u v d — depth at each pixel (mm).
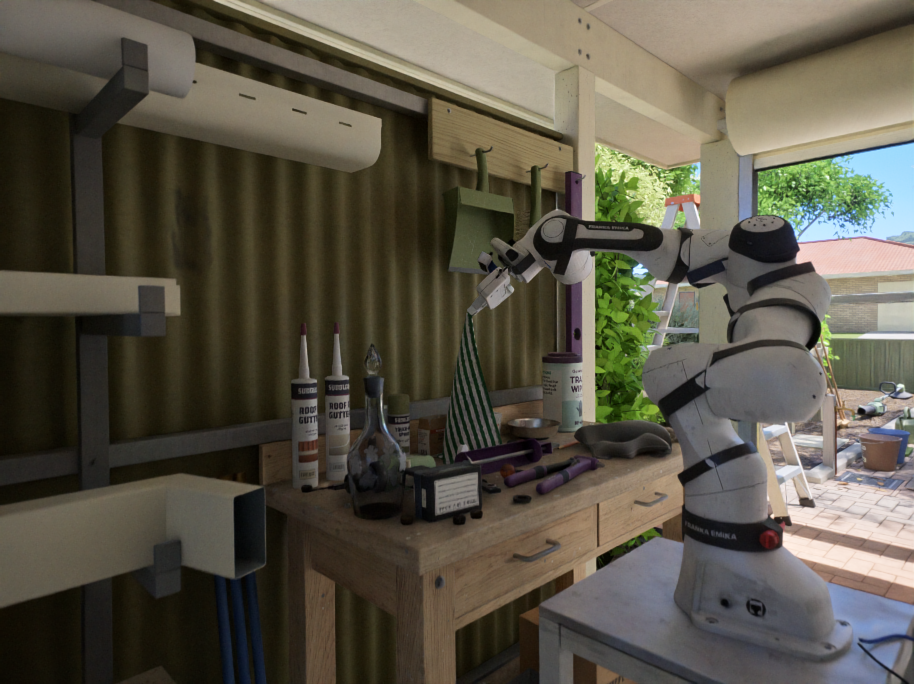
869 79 2047
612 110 2773
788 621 763
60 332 992
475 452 1248
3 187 935
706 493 830
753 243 1005
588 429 1479
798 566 801
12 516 641
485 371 1736
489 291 1273
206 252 1154
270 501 1152
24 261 957
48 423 989
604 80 2046
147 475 1097
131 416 1068
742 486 810
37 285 713
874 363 9660
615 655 786
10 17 688
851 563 2906
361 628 1433
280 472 1200
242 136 1041
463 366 1366
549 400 1720
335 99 1356
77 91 854
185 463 1145
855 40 2208
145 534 733
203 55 1147
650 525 1436
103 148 1035
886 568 2846
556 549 1096
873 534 3296
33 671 975
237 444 1157
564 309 1973
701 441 842
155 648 1110
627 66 2151
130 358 1066
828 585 933
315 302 1332
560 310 1985
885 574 2782
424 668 906
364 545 925
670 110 2394
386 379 1473
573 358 1699
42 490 985
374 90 1379
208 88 965
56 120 984
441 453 1402
